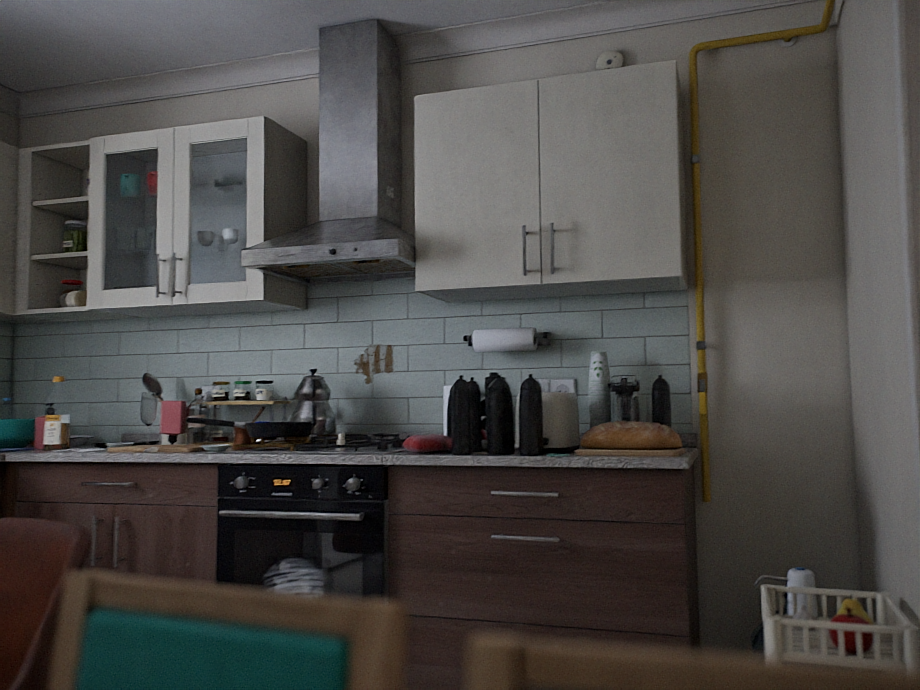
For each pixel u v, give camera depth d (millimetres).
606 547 2390
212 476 2815
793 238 2841
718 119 2947
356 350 3322
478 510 2517
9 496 3077
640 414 2957
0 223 3421
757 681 569
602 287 2855
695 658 583
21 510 3053
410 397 3237
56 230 3635
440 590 2536
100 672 851
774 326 2839
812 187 2834
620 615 2365
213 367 3524
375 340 3300
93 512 2955
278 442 2901
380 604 738
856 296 2557
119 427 3651
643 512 2365
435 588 2541
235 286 3133
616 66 3036
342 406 3324
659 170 2669
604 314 3023
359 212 3093
